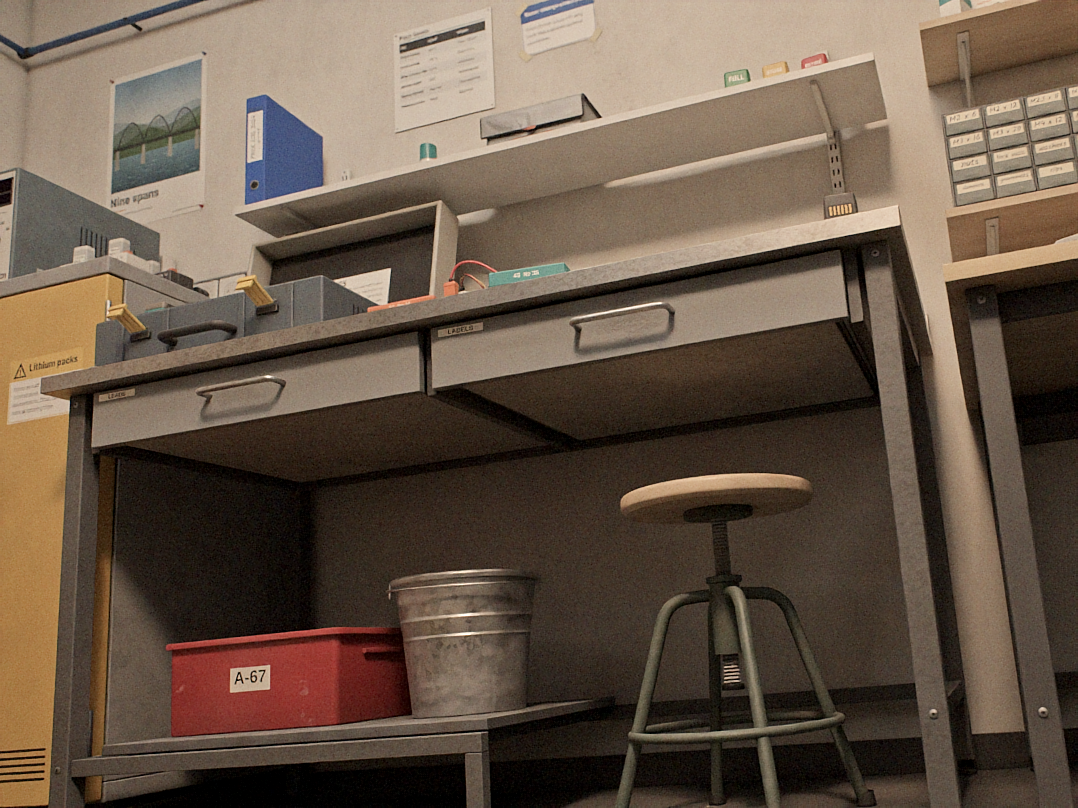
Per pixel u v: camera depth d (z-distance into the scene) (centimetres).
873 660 199.1
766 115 210.2
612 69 241.8
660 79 237.4
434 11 260.9
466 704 171.2
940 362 205.9
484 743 150.2
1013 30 199.4
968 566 197.1
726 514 161.9
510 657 176.8
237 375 172.8
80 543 178.2
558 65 246.5
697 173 230.0
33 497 197.3
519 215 242.0
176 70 284.0
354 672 182.4
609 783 209.8
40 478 197.6
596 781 210.7
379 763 226.5
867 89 203.7
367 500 240.0
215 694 183.2
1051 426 185.5
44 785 183.9
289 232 244.8
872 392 192.3
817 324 145.1
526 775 215.4
